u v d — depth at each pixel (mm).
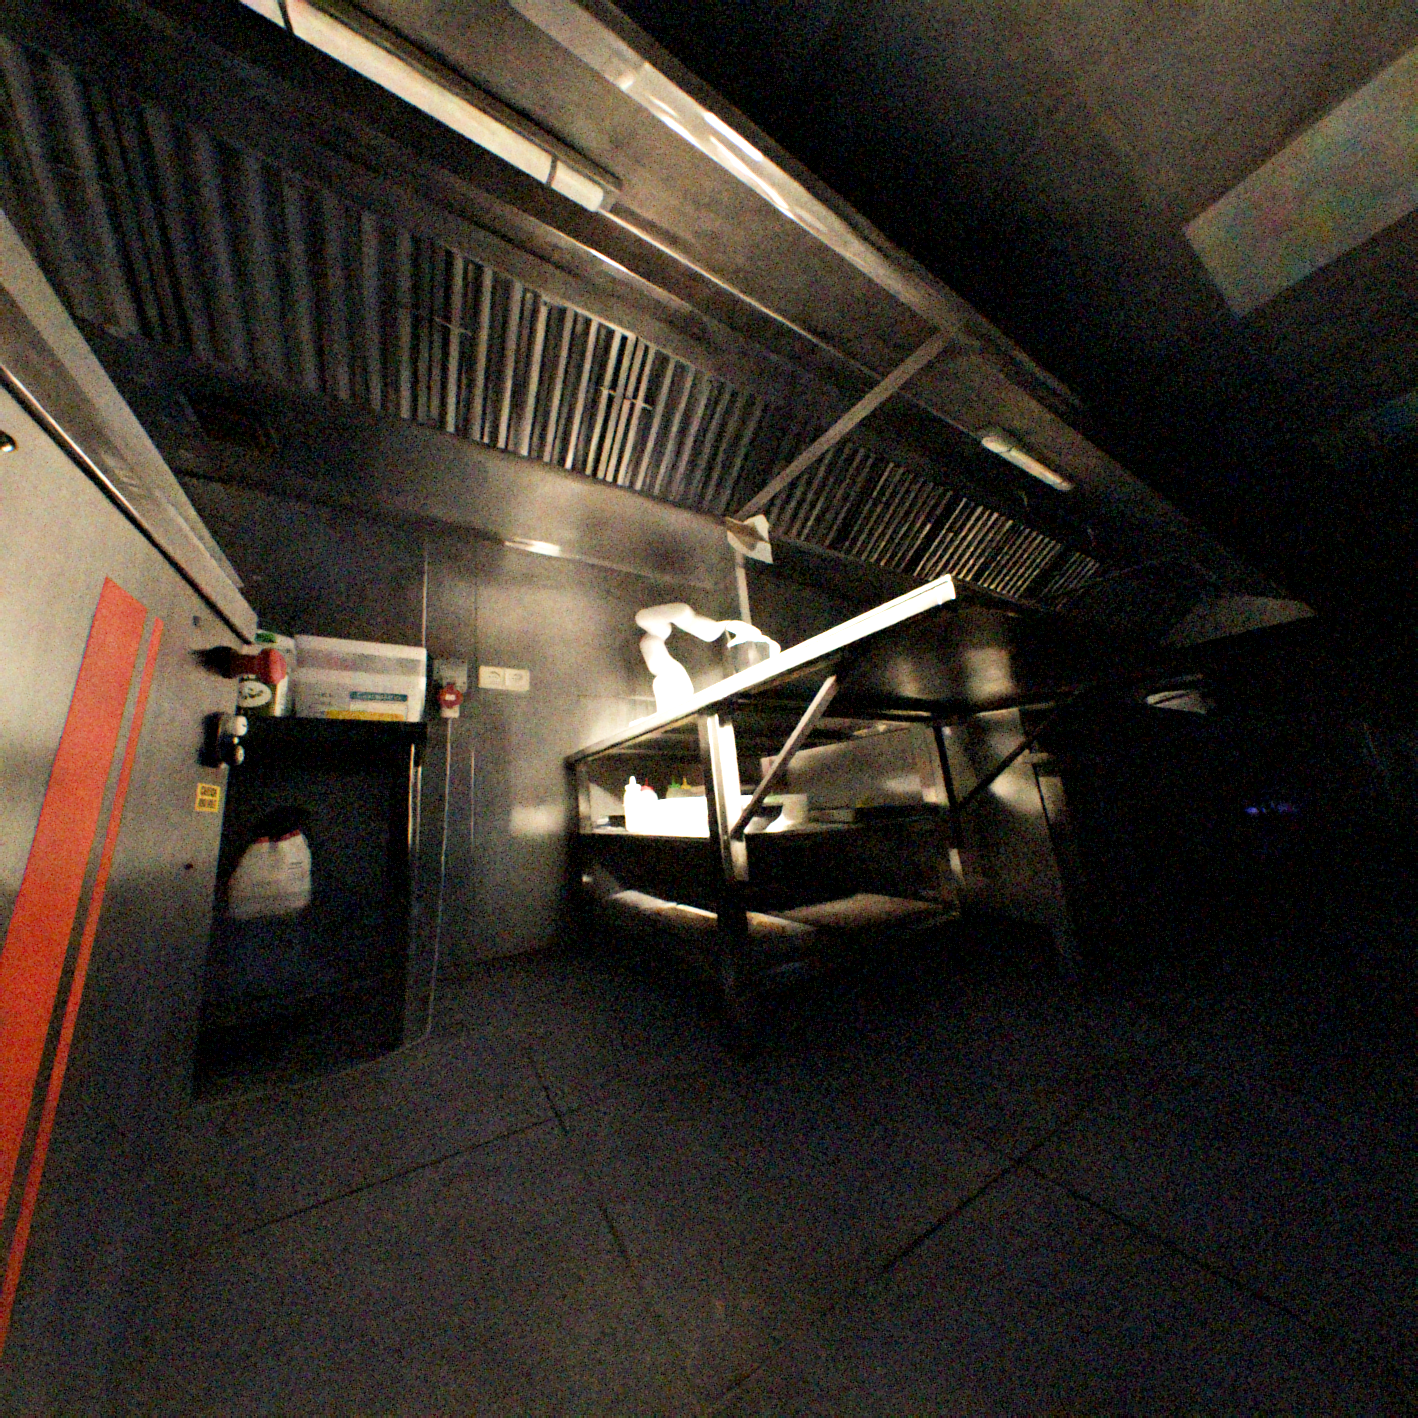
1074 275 1582
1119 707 1267
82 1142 239
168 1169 325
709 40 1054
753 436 1681
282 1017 1103
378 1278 449
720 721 915
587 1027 957
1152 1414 319
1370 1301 380
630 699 1916
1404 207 1445
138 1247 292
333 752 1321
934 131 1220
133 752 271
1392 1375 333
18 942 196
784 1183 533
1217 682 3980
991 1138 583
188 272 1017
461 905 1462
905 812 1201
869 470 1912
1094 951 1223
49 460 205
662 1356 370
